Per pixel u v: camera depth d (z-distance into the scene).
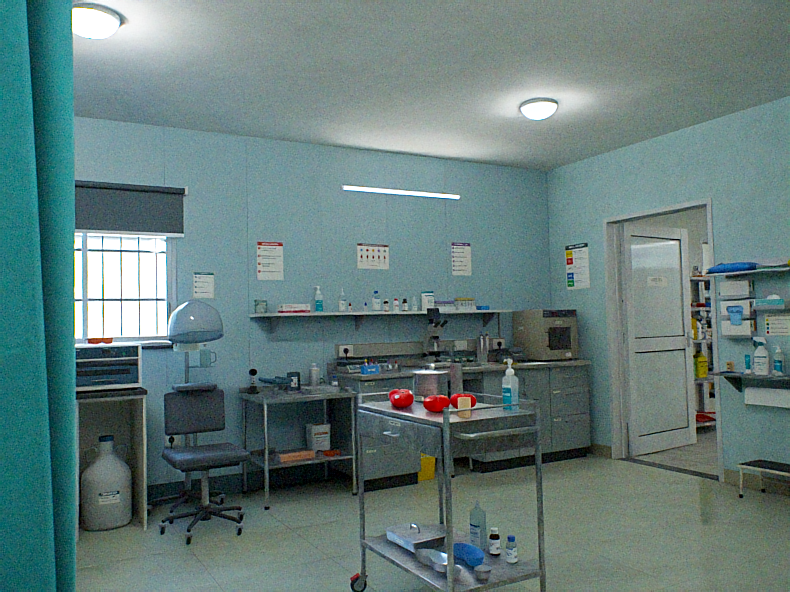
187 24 3.271
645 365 6.141
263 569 3.438
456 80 4.115
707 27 3.458
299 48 3.583
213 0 3.038
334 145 5.531
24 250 1.303
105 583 3.309
